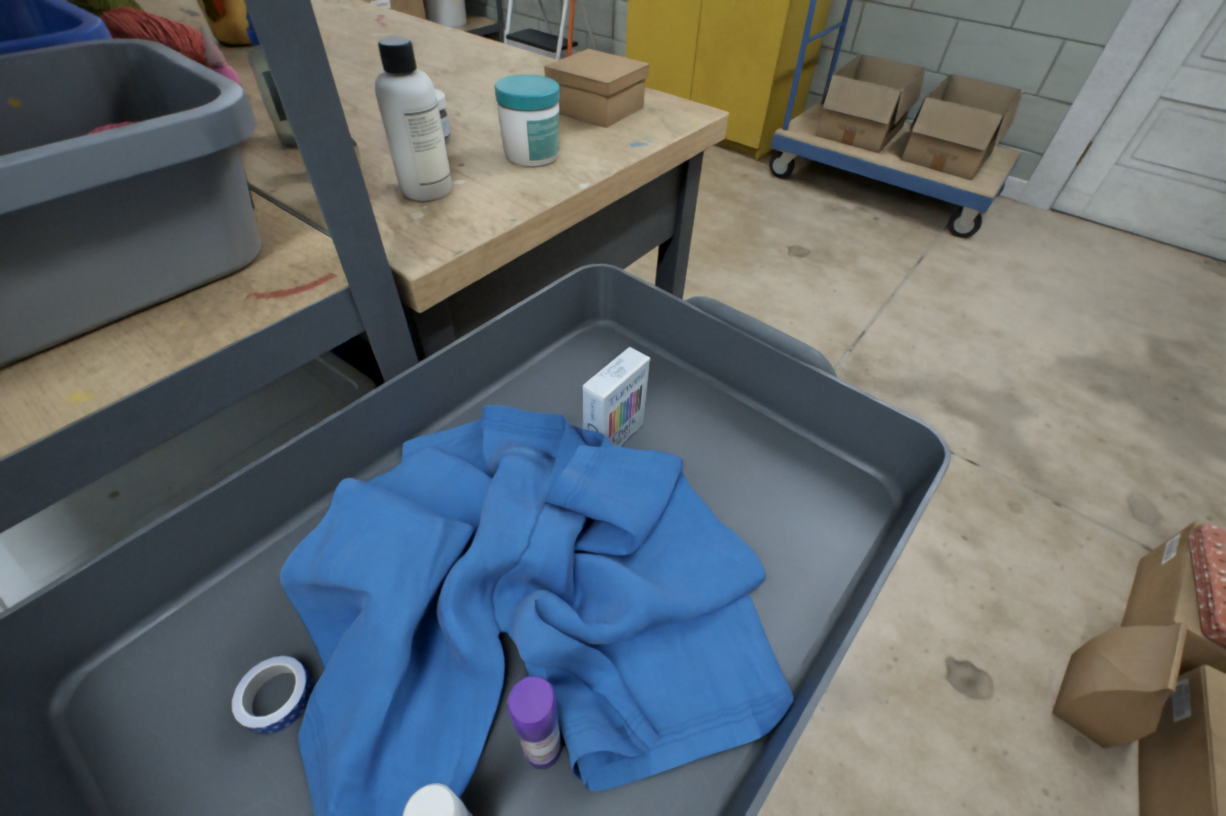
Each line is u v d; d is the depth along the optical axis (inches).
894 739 41.70
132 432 14.89
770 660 15.49
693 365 23.35
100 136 13.40
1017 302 80.44
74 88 17.96
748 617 16.29
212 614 15.84
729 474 19.86
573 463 17.72
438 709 14.34
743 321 20.90
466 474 18.02
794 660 15.60
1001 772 40.52
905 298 80.04
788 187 102.24
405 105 20.64
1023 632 47.61
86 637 14.53
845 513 18.94
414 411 19.75
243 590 16.34
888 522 18.73
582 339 24.52
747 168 106.98
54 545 18.98
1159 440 63.25
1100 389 68.63
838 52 102.27
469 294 23.94
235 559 16.83
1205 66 80.12
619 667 15.20
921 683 44.48
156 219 15.51
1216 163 84.61
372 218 17.39
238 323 16.55
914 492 18.60
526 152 25.43
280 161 25.42
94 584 14.09
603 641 14.56
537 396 22.08
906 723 42.47
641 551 17.51
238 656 15.10
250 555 17.05
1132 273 86.90
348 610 15.47
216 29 35.16
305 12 13.46
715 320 21.40
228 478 15.66
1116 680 38.88
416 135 21.42
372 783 13.00
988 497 56.99
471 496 17.71
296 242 19.59
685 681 15.00
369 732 12.86
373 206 23.01
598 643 14.68
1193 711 38.68
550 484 17.71
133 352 15.55
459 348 20.05
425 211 22.90
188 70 16.67
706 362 22.81
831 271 84.02
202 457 21.68
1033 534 54.22
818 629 16.22
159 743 13.68
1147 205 91.93
